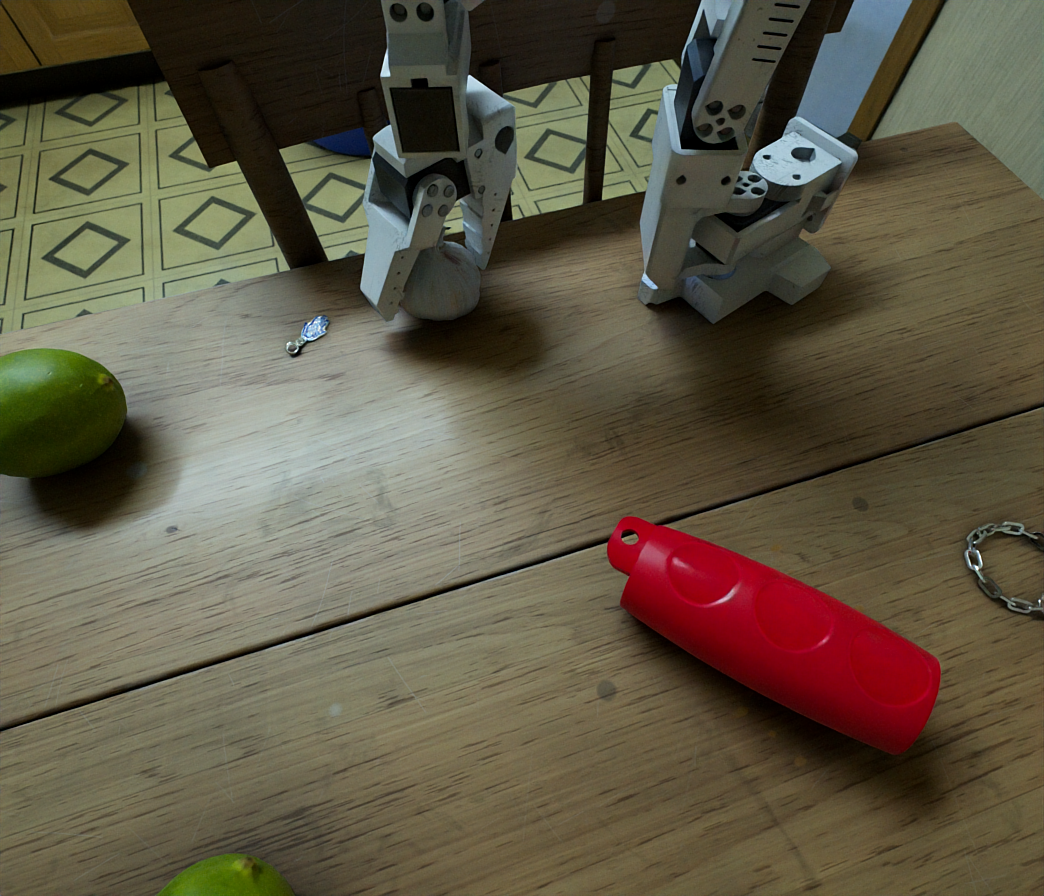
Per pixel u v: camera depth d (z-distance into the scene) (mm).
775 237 351
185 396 342
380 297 328
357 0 311
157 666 270
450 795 246
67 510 308
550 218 412
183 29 290
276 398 341
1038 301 375
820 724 259
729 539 299
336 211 1518
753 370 350
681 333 363
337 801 245
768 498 310
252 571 292
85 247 1458
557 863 235
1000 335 362
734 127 260
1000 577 290
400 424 332
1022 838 239
